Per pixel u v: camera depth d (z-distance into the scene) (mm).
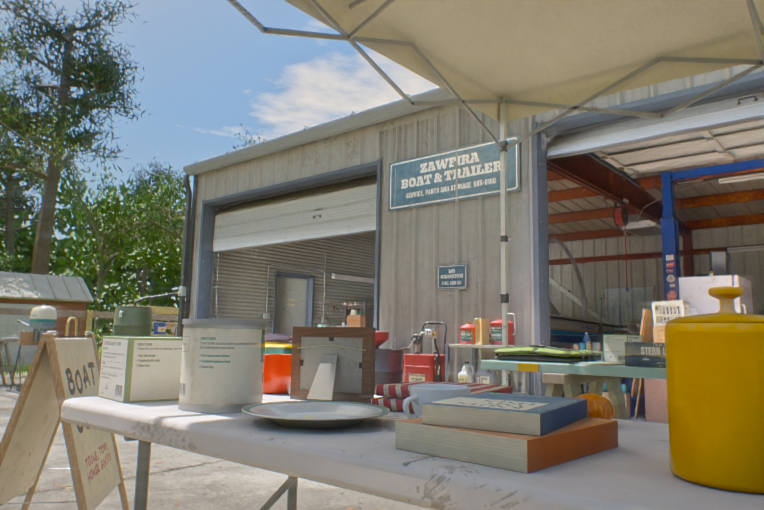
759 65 2910
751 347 578
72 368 2254
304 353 1326
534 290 6000
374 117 7561
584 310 11738
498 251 6359
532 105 3698
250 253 10997
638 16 3029
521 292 6132
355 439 823
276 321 11526
